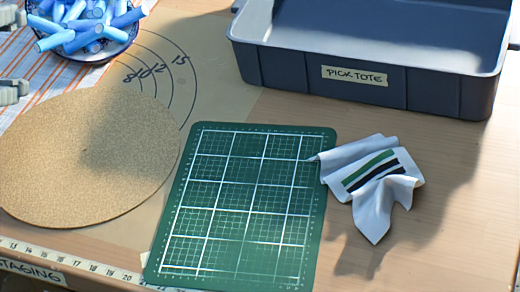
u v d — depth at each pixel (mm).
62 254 1265
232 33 1449
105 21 1585
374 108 1406
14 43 1658
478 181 1267
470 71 1436
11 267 1294
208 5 1673
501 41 1481
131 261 1240
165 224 1279
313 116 1411
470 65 1447
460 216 1225
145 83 1525
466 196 1250
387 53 1496
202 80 1512
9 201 1349
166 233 1266
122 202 1320
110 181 1356
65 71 1575
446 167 1295
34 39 1659
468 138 1332
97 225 1298
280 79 1448
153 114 1457
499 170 1277
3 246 1291
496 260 1163
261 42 1408
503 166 1282
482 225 1208
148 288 1202
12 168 1402
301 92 1451
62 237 1290
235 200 1296
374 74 1361
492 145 1315
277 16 1611
